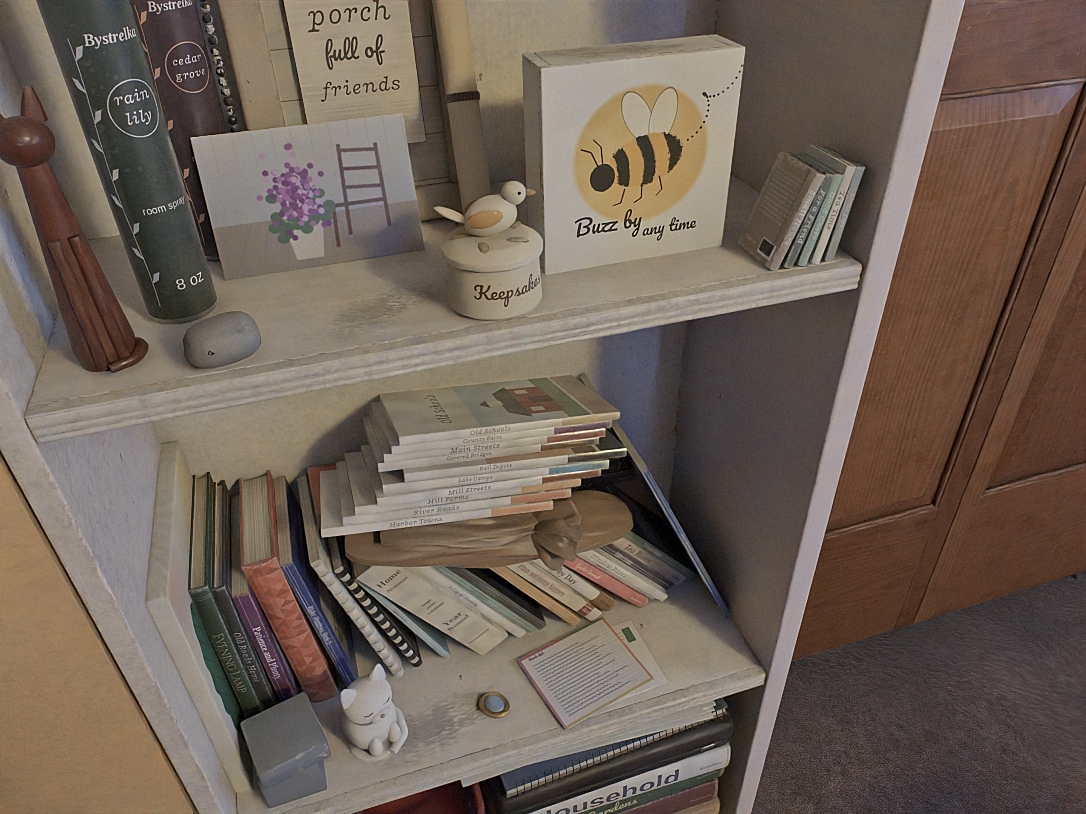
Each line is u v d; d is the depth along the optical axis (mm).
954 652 1498
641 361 909
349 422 834
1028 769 1314
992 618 1558
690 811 1052
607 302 552
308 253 598
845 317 622
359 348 510
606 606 944
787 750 1349
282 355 505
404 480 715
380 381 817
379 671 781
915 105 519
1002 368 1169
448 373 837
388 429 747
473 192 608
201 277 534
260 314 548
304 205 589
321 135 579
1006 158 951
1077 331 1178
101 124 458
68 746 616
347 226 601
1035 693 1426
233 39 566
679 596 970
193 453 798
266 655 782
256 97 585
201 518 762
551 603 899
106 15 432
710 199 591
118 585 564
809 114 614
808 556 771
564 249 577
